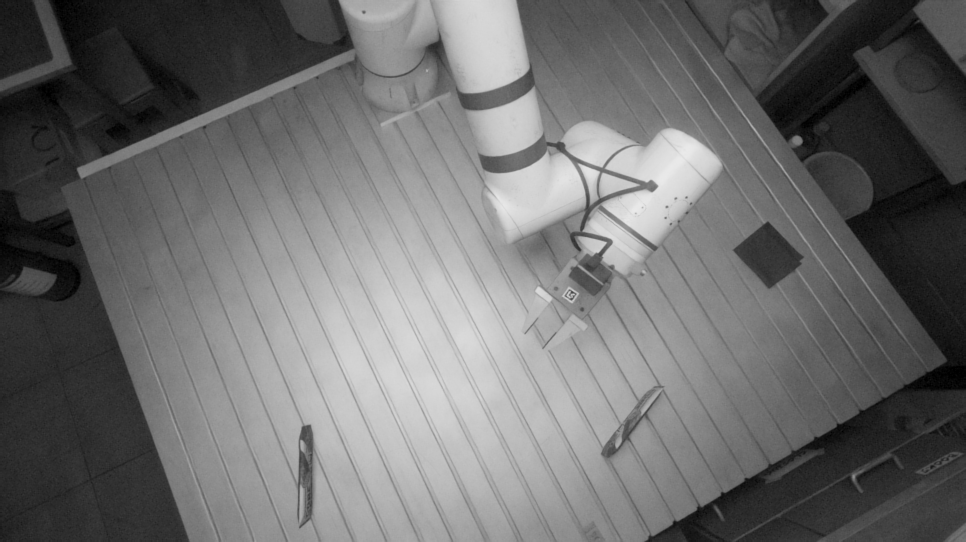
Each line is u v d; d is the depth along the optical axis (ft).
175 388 3.434
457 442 3.367
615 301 3.596
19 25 4.035
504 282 3.622
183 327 3.529
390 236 3.695
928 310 4.966
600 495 3.298
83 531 5.447
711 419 3.428
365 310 3.567
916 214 4.645
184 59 6.783
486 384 3.455
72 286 5.955
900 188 4.676
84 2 6.971
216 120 3.899
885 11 3.616
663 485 3.316
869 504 2.927
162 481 5.566
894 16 3.839
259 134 3.874
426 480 3.348
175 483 3.296
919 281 4.915
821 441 4.005
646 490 3.308
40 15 4.069
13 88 3.937
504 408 3.420
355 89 3.971
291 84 3.987
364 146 3.859
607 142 2.359
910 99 3.459
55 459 5.611
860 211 4.738
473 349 3.510
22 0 4.088
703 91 3.990
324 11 6.173
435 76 3.818
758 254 3.670
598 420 3.407
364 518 3.255
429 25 3.215
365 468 3.325
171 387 3.435
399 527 3.245
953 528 2.735
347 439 3.366
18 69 3.945
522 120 2.056
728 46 4.145
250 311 3.559
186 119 5.623
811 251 3.707
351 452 3.351
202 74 6.734
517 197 2.269
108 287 3.591
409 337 3.525
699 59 4.056
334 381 3.452
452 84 4.032
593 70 4.027
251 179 3.789
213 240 3.677
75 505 5.505
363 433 3.375
